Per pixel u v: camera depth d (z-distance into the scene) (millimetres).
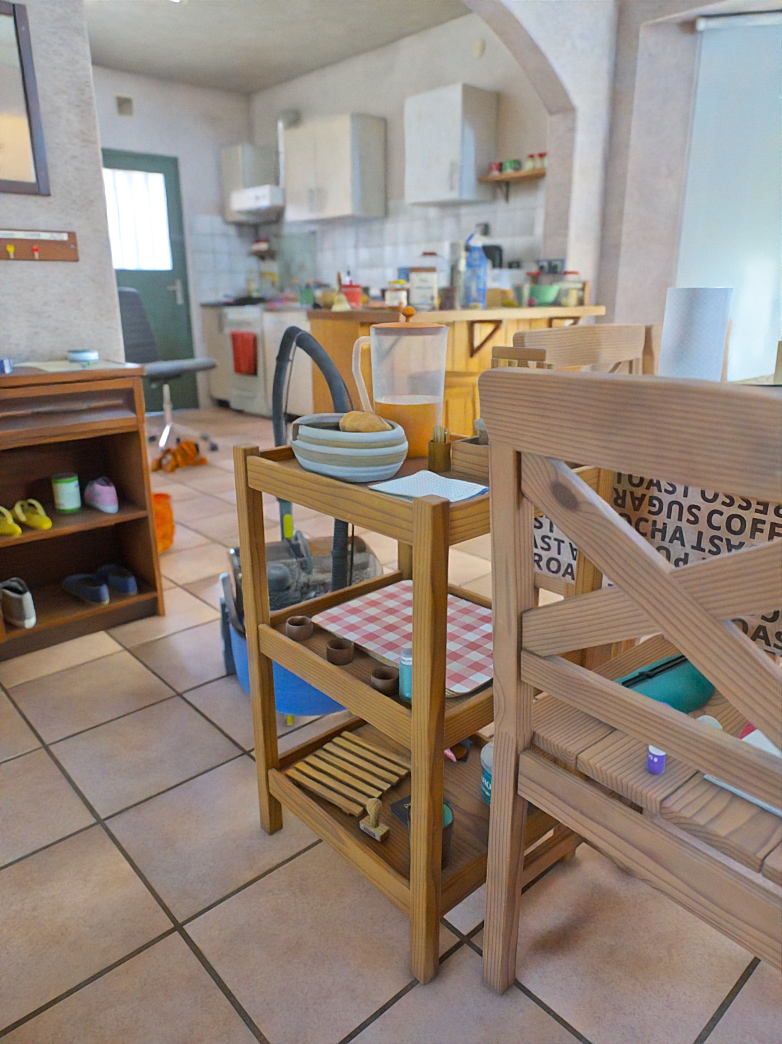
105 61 5102
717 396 594
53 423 1947
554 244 3845
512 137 4236
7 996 1072
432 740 954
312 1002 1063
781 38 3414
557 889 1263
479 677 1087
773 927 707
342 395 1455
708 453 615
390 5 4125
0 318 2094
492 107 4233
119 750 1651
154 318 5928
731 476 605
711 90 3540
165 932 1183
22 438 1900
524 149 4194
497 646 900
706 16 3445
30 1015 1046
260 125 6000
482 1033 1017
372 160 4936
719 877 743
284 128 5559
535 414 748
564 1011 1048
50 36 2012
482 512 922
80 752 1644
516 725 919
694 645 690
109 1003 1062
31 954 1141
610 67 3673
